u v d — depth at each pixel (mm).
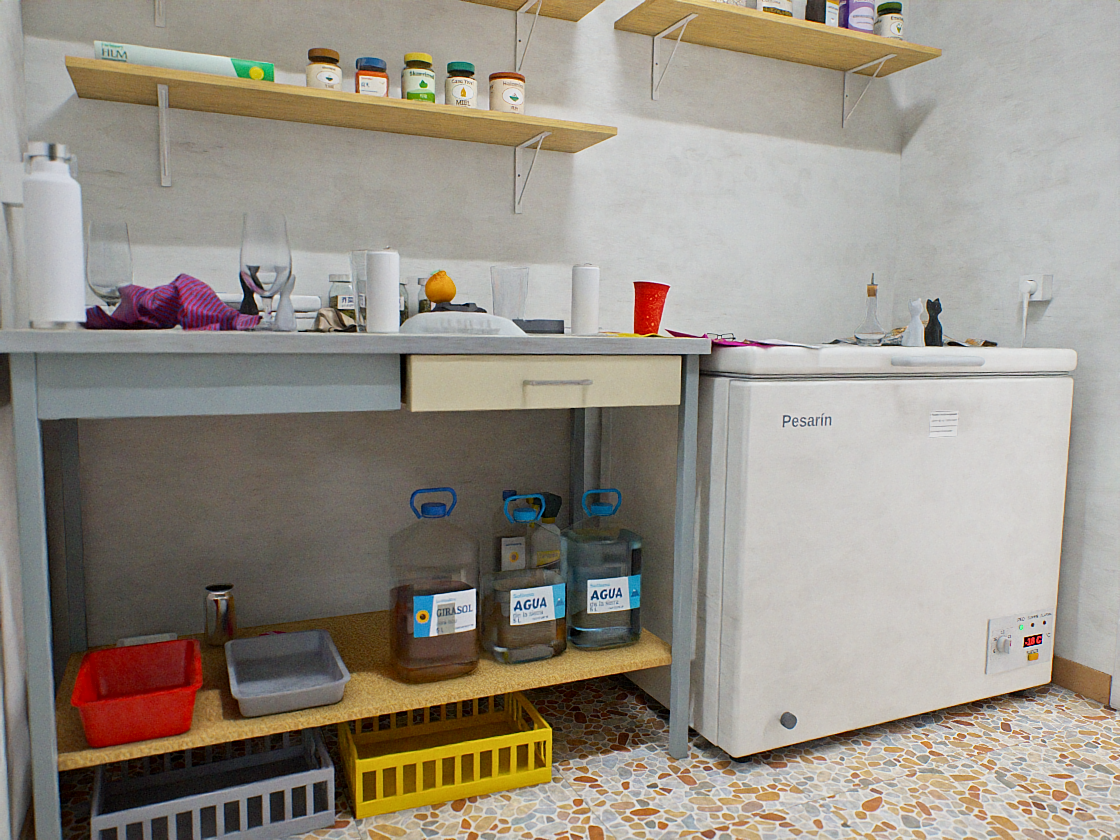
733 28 2153
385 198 1973
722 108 2330
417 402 1456
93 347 1239
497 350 1501
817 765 1762
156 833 1483
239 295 1673
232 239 1845
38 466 1240
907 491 1834
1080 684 2132
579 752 1803
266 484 1926
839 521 1761
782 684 1740
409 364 1455
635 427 2031
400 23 1948
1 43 1434
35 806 1282
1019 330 2266
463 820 1546
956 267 2442
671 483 1890
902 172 2611
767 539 1686
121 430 1792
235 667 1665
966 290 2414
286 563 1962
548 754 1677
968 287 2408
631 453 2053
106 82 1590
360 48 1917
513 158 2094
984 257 2357
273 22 1836
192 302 1366
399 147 1975
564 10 2049
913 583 1869
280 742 1829
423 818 1551
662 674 1952
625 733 1892
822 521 1741
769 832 1522
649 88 2231
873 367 1751
